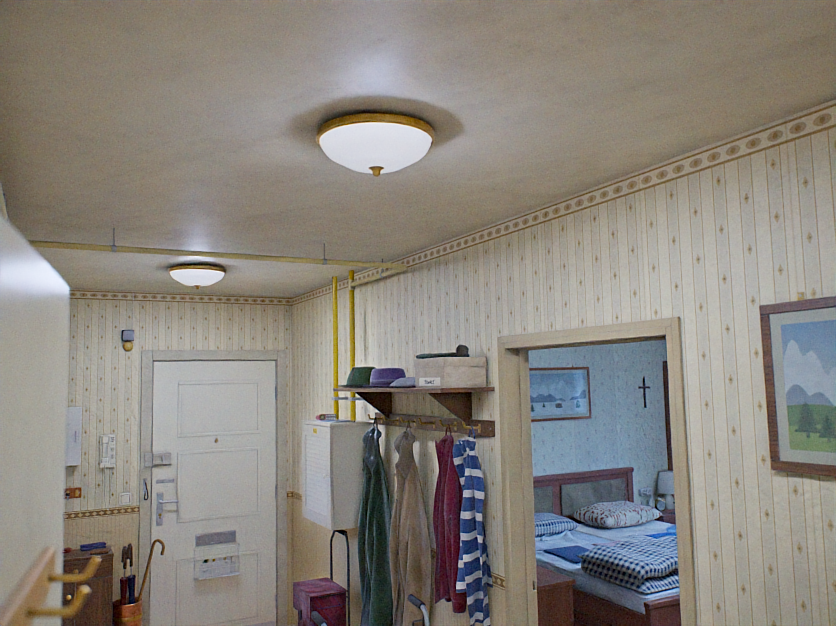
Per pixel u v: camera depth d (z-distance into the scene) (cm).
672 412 220.2
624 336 239.1
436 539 322.9
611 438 702.1
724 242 206.3
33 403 71.2
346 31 138.6
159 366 513.0
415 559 353.7
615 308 244.9
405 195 262.4
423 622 320.3
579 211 262.7
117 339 501.7
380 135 180.0
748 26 140.0
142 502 498.2
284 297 560.9
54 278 84.0
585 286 258.8
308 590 415.4
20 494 65.1
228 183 241.9
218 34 138.8
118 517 491.5
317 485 427.0
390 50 147.0
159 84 161.2
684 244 219.2
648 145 211.1
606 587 469.1
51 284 81.8
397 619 356.2
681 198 220.7
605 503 658.7
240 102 172.5
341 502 407.4
